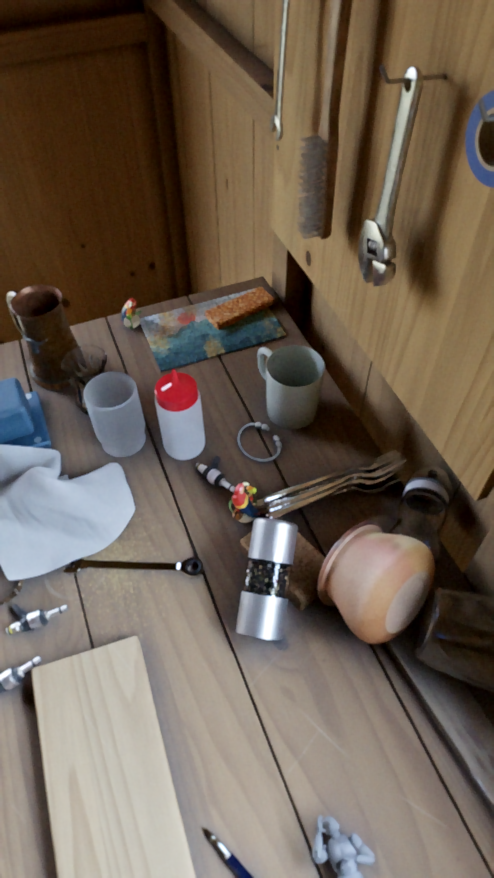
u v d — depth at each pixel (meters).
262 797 0.595
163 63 1.428
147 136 1.584
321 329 1.049
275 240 1.012
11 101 1.401
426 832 0.574
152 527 0.788
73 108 1.464
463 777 0.603
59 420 0.903
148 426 0.895
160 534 0.782
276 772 0.609
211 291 1.088
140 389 0.940
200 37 1.054
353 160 0.666
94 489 0.780
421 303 0.626
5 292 1.763
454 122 0.496
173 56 1.374
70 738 0.610
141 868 0.541
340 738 0.628
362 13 0.567
